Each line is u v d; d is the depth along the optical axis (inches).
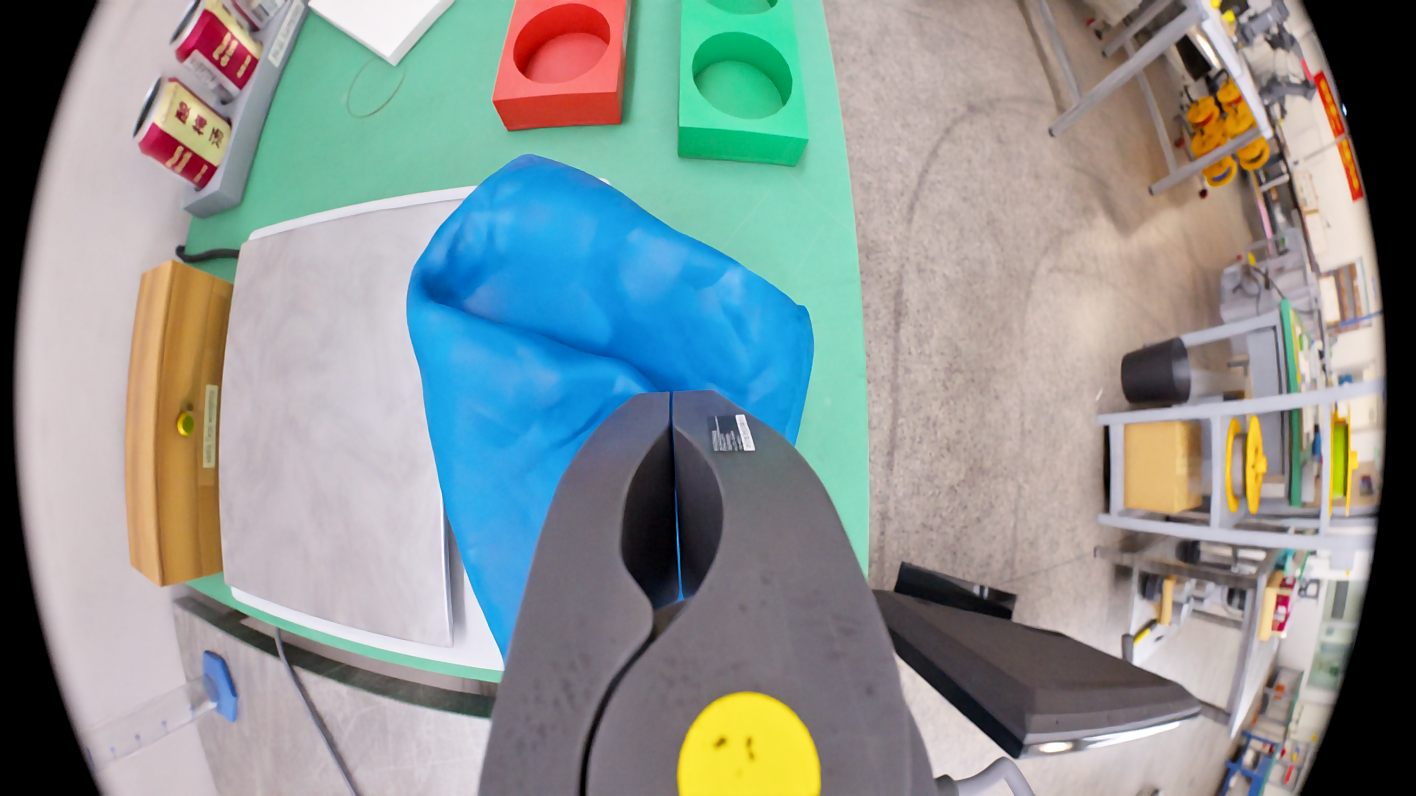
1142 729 14.71
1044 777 40.68
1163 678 20.32
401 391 5.99
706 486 3.59
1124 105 56.97
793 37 9.05
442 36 9.40
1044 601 42.92
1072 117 44.93
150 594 5.76
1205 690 47.12
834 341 9.59
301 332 5.84
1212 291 56.75
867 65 47.21
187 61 4.72
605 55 8.49
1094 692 16.87
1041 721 14.64
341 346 5.92
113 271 4.47
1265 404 18.04
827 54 10.45
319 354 5.86
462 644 6.13
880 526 41.50
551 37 9.40
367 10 8.76
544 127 9.40
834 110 10.25
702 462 3.56
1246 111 32.82
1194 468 33.38
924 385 43.46
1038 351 45.91
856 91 46.47
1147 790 42.72
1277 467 21.30
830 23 47.40
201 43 4.83
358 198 8.75
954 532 42.32
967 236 46.12
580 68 9.45
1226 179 47.47
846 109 45.97
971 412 43.85
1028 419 44.78
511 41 8.32
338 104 8.89
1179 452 32.97
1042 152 49.96
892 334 43.59
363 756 7.37
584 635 2.09
